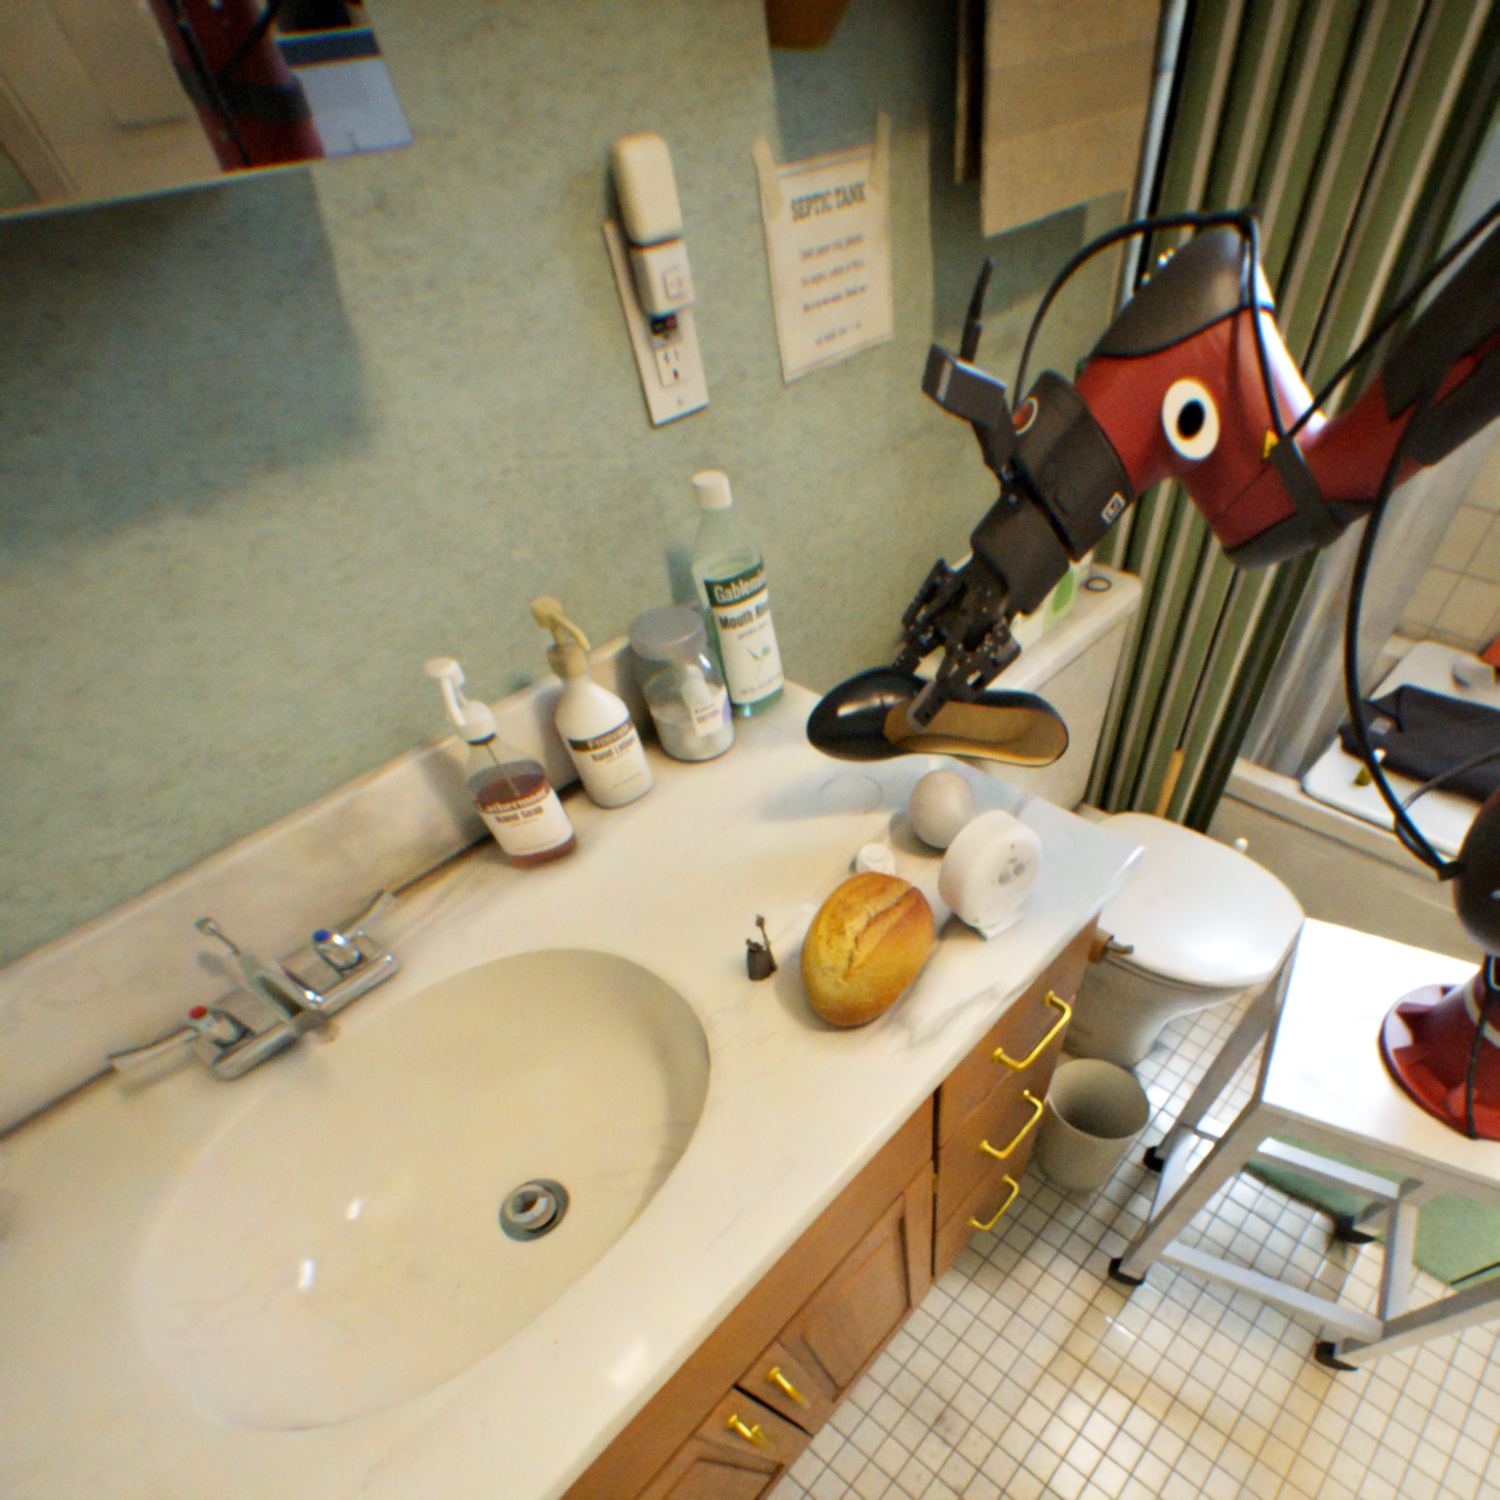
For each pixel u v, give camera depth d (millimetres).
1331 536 503
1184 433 539
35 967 498
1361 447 456
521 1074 691
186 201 394
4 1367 447
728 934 627
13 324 374
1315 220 814
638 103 515
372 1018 590
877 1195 646
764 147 587
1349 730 1452
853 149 641
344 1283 593
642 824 703
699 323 620
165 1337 470
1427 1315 972
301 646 531
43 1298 469
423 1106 652
